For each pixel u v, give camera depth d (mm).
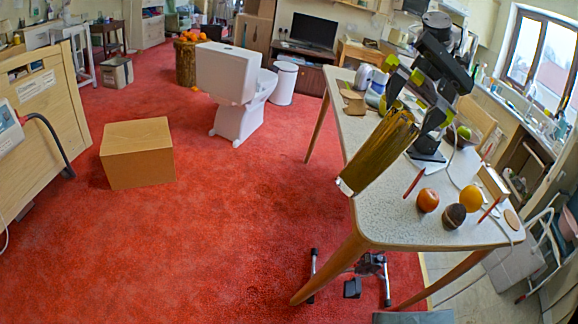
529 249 410
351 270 811
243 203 1286
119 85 2326
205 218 1166
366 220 388
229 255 992
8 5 1434
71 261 773
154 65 3120
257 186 1414
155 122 1372
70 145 939
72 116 926
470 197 359
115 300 687
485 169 481
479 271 720
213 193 1326
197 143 1720
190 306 745
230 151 1684
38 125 725
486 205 392
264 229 1144
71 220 967
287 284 876
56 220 934
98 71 2796
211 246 1024
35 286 579
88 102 2055
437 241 325
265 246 1053
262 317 732
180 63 2407
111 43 3321
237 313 743
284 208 1279
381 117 796
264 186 1419
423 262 903
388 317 382
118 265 838
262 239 1089
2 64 490
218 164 1550
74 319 539
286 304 788
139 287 773
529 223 487
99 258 839
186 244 1013
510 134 1024
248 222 1175
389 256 980
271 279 897
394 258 964
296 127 2073
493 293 526
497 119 1220
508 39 1355
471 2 1547
